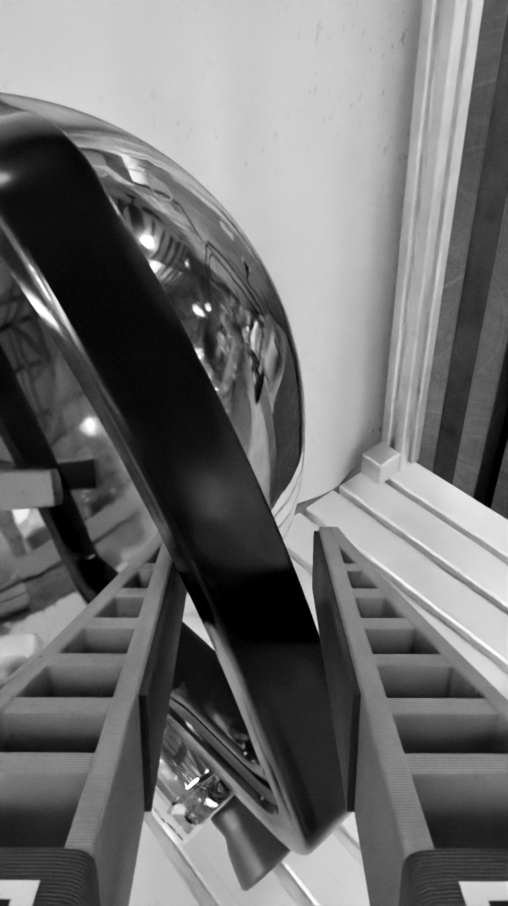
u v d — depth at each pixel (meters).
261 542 0.120
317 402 0.648
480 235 1.141
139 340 0.110
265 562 0.121
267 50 0.443
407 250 0.602
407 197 0.576
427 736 0.085
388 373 0.691
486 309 1.197
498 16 0.959
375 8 0.479
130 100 0.394
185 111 0.427
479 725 0.084
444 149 0.536
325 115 0.490
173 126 0.427
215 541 0.115
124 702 0.086
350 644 0.099
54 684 0.095
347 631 0.103
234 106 0.442
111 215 0.111
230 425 0.117
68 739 0.085
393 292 0.657
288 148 0.490
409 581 0.641
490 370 1.251
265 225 0.514
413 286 0.615
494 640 0.591
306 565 0.668
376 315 0.656
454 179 0.562
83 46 0.365
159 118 0.416
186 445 0.112
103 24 0.364
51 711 0.084
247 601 0.120
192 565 0.114
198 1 0.396
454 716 0.084
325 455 0.697
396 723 0.084
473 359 1.270
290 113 0.475
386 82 0.521
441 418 1.401
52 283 0.105
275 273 0.545
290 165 0.498
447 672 0.094
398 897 0.066
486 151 1.066
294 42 0.449
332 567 0.124
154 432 0.110
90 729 0.085
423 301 0.618
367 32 0.483
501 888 0.060
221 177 0.462
